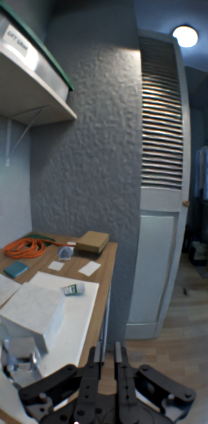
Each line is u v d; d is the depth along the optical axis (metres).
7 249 0.549
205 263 1.891
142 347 0.897
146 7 0.554
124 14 0.471
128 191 0.673
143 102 0.758
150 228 0.795
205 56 0.875
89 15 0.506
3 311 0.207
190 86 1.560
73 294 0.373
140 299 0.884
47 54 0.335
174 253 0.804
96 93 0.616
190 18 0.494
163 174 0.753
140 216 0.789
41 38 0.554
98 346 0.127
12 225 0.643
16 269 0.429
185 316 1.122
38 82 0.325
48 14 0.497
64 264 0.514
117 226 0.711
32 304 0.243
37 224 0.800
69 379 0.080
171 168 0.725
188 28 0.611
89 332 0.263
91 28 0.532
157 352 0.833
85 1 0.471
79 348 0.225
